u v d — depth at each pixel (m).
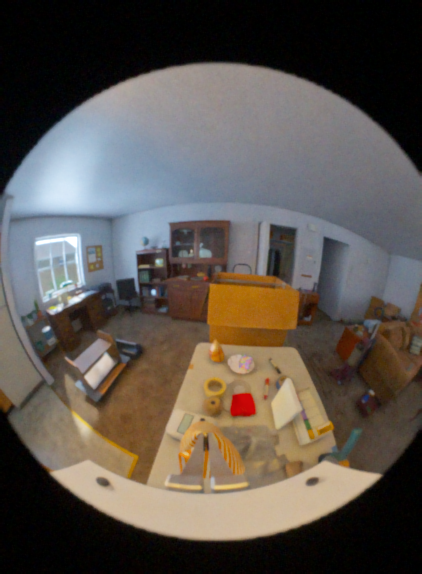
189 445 0.120
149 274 2.696
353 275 2.315
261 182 1.302
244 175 1.186
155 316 2.843
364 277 2.253
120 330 2.190
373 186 0.367
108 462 0.284
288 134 0.365
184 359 1.729
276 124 0.298
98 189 0.945
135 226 2.534
